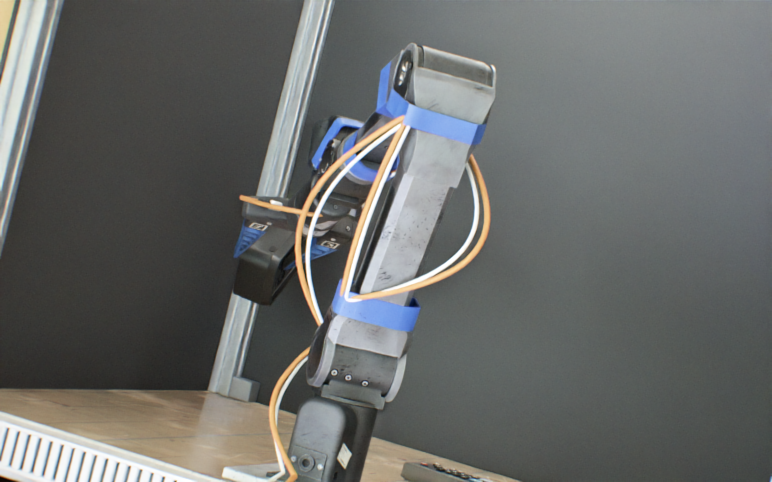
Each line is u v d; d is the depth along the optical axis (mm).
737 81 2232
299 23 2419
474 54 2358
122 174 2110
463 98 1694
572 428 2273
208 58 2227
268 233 2266
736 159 2225
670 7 2270
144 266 2203
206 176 2290
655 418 2236
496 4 2353
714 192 2232
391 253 1718
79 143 2014
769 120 2215
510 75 2338
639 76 2277
